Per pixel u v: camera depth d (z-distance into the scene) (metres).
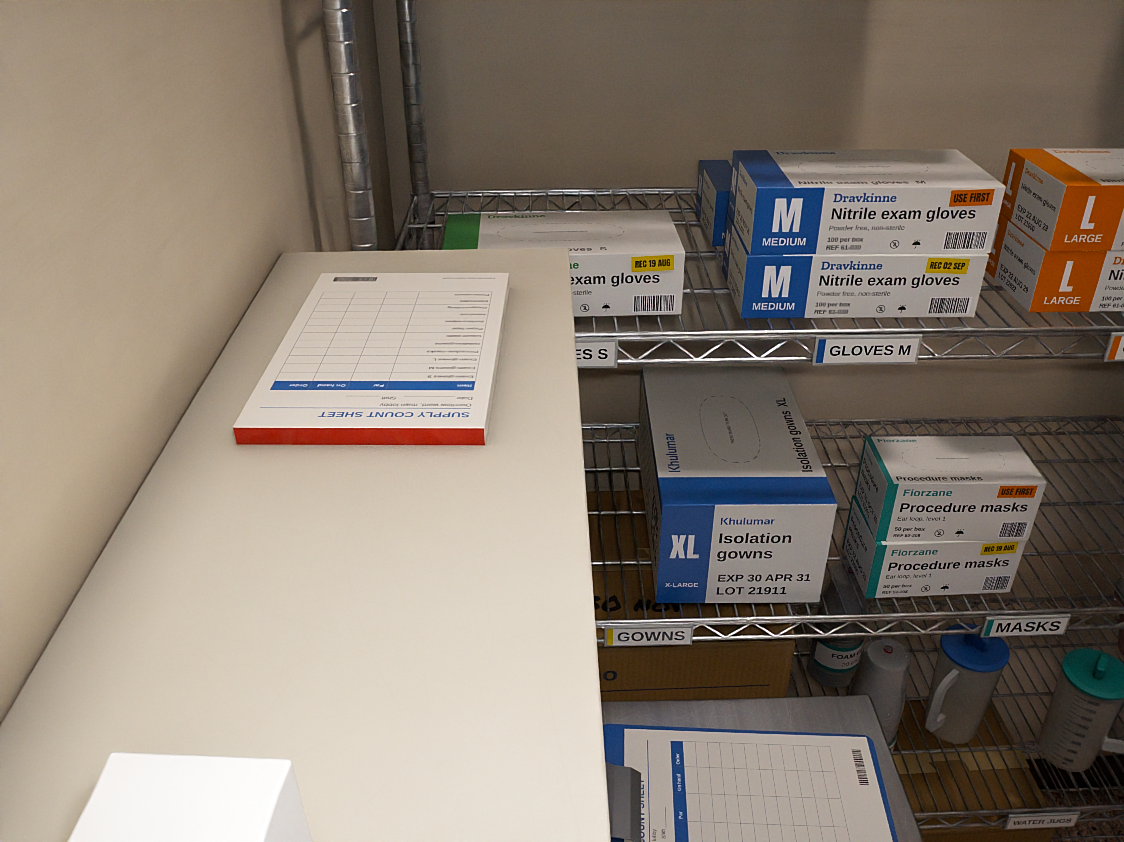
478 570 0.439
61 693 0.376
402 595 0.425
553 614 0.414
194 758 0.222
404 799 0.335
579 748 0.353
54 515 0.412
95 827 0.206
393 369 0.579
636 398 1.529
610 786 1.022
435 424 0.525
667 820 1.001
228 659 0.392
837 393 1.530
